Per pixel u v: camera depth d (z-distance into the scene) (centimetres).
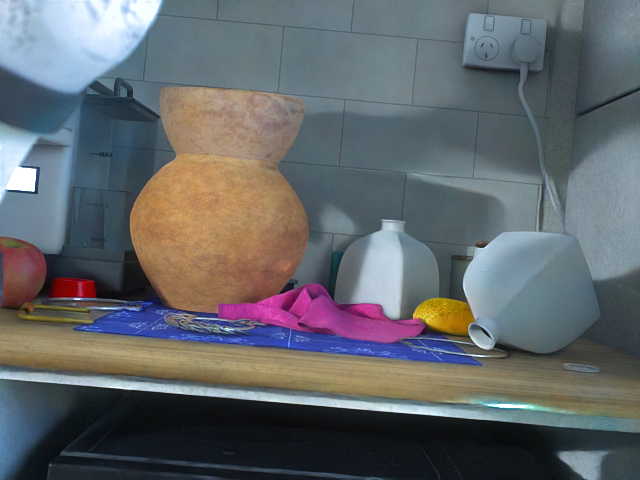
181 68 126.6
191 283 89.5
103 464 73.0
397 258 98.6
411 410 72.1
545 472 82.7
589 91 117.2
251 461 77.3
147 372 68.1
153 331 72.7
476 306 82.6
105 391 114.4
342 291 102.3
